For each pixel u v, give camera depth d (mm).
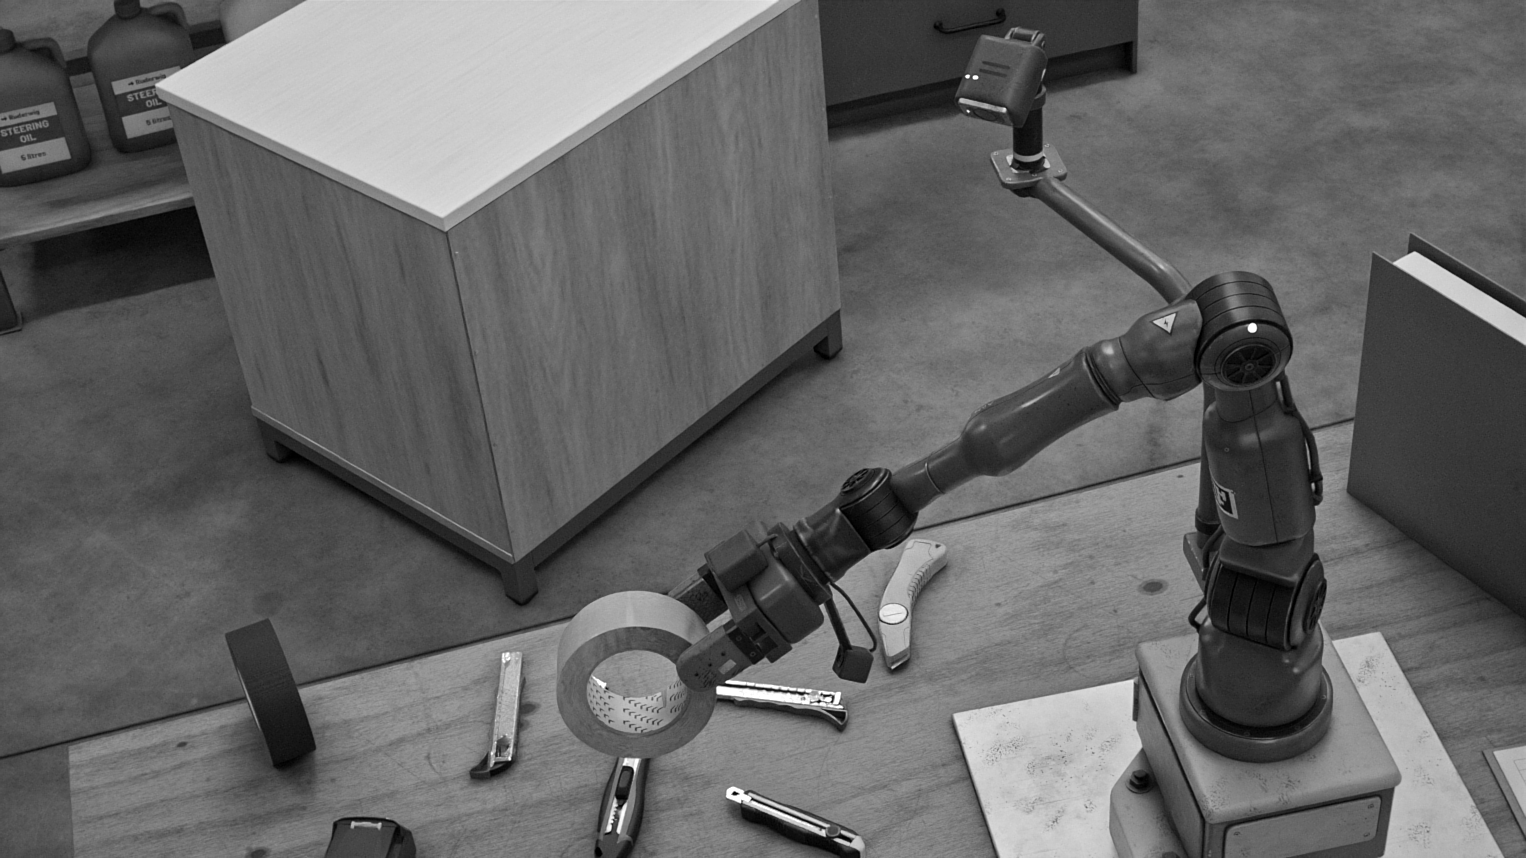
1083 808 2065
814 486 3683
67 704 3421
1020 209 4258
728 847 2076
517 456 3351
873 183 4366
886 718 2186
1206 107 4488
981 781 2100
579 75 3297
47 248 4426
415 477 3510
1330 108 4452
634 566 3567
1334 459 2429
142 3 5214
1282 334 1577
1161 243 4137
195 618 3551
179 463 3861
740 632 1669
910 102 4548
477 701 2248
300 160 3207
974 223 4233
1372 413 2292
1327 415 3719
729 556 1679
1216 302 1588
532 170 3136
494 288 3171
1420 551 2307
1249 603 1787
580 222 3264
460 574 3584
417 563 3612
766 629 1669
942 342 3956
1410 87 4491
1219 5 4803
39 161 4217
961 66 4460
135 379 4061
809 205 3699
